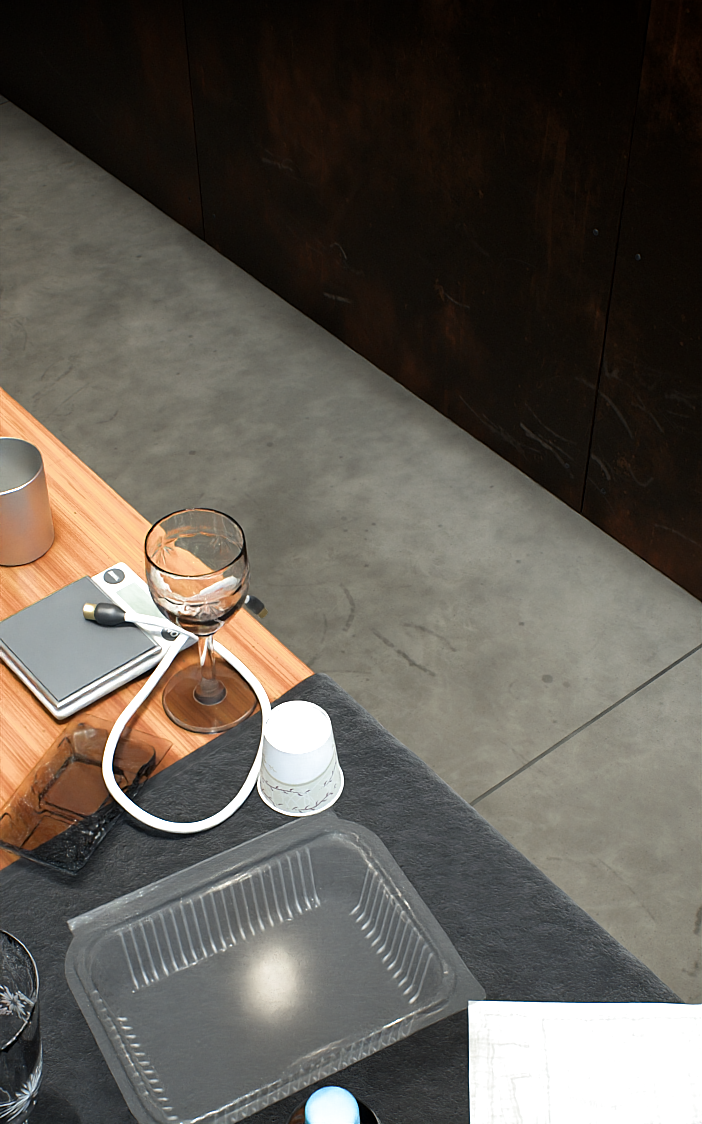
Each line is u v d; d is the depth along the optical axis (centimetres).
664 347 216.9
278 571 244.9
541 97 211.8
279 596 241.2
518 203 226.3
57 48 314.0
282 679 109.1
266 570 245.1
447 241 244.0
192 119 286.4
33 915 96.1
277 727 98.8
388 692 227.8
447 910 95.8
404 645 233.9
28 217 313.1
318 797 100.1
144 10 280.9
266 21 253.2
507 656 232.0
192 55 275.7
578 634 234.7
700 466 223.2
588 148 209.5
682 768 217.4
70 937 95.0
